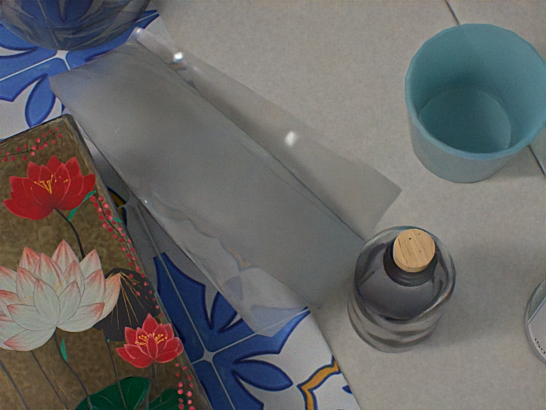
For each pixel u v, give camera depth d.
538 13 0.734
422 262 0.592
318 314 0.690
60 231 0.633
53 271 0.628
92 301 0.624
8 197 0.637
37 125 0.648
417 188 0.707
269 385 0.678
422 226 0.702
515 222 0.703
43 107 0.715
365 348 0.685
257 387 0.677
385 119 0.717
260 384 0.678
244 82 0.722
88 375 0.616
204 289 0.690
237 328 0.685
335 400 0.676
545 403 0.679
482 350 0.685
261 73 0.723
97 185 0.639
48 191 0.638
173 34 0.729
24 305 0.624
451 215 0.704
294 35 0.729
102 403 0.613
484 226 0.702
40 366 0.617
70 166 0.641
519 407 0.678
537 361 0.684
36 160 0.642
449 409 0.678
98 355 0.618
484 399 0.679
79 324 0.622
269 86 0.721
